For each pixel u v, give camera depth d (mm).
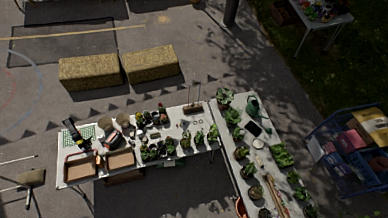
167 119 2987
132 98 4009
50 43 4546
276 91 4165
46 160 3458
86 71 3828
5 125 3711
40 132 3665
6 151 3518
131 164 2667
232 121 2733
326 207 3259
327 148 3344
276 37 4821
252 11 5192
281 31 4906
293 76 4337
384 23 5005
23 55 4376
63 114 3823
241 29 4921
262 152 2854
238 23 5007
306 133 3778
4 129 3680
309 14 4068
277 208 2541
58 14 4929
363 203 3312
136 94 4052
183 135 2670
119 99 3992
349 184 3421
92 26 4817
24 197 3225
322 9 3996
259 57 4552
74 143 2844
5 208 3167
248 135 2959
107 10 5065
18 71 4204
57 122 3751
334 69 4431
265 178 2686
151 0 5282
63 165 2720
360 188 3403
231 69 4391
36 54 4403
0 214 3137
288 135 3750
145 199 3216
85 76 3789
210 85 4195
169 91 4104
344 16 4065
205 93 4105
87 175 2593
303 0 4190
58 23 4808
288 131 3784
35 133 3656
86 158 2722
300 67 4445
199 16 5085
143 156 2644
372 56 4589
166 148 2841
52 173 3370
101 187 3283
